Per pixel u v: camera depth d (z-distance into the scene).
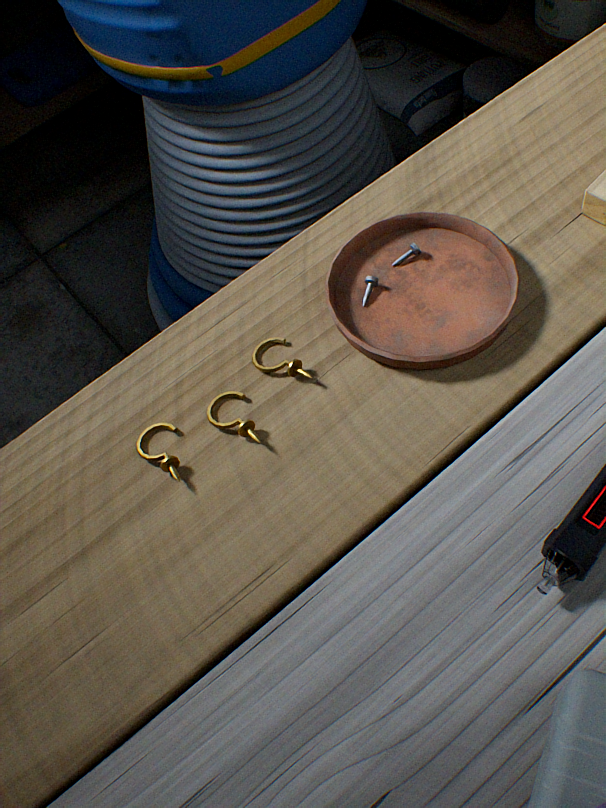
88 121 2.049
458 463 0.397
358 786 0.321
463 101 1.697
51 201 1.888
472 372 0.425
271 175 1.117
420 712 0.334
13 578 0.397
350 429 0.417
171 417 0.438
